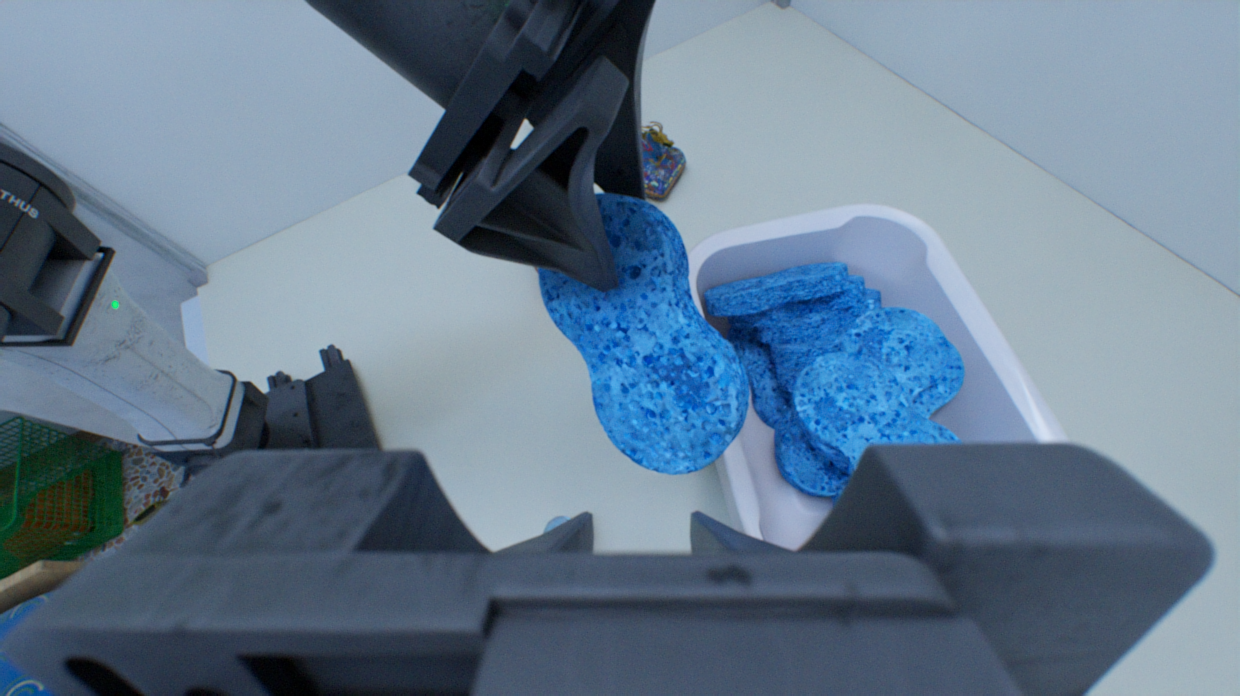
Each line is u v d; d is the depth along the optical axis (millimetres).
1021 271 588
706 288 529
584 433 556
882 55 778
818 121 744
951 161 679
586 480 531
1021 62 615
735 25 881
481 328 639
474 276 680
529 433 563
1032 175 652
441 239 720
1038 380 525
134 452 1639
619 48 179
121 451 1646
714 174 718
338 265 719
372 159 753
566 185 155
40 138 546
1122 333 539
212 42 557
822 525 50
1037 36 587
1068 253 592
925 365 398
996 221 625
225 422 405
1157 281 562
